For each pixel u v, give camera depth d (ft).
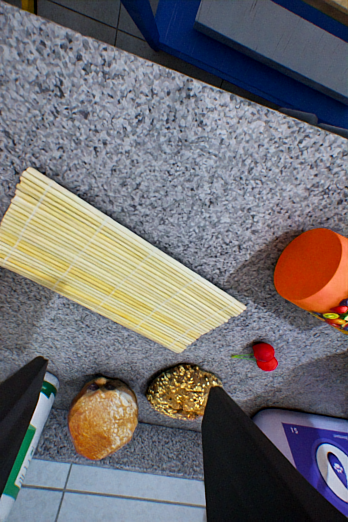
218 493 0.166
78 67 0.501
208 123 0.554
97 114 0.550
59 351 1.105
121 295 0.854
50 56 0.493
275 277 0.721
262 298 0.870
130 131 0.569
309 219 0.686
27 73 0.510
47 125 0.566
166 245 0.752
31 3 2.469
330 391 1.236
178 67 2.831
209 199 0.661
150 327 0.938
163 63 2.814
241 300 0.879
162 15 2.230
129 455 1.380
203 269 0.802
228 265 0.789
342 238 0.582
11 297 0.908
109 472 1.357
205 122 0.553
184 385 1.073
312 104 2.594
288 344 1.022
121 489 1.319
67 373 1.216
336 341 1.000
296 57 2.121
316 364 1.101
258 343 0.998
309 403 1.318
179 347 0.990
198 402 1.111
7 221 0.679
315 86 2.383
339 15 0.490
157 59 2.794
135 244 0.715
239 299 0.877
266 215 0.683
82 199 0.672
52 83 0.519
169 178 0.631
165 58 2.787
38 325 1.000
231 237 0.728
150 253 0.731
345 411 1.356
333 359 1.074
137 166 0.615
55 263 0.769
